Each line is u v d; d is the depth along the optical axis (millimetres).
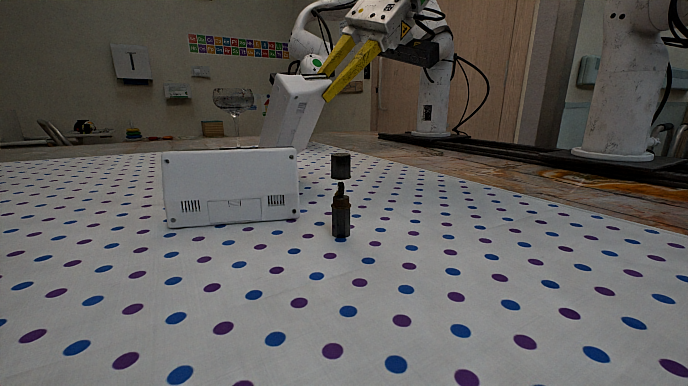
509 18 1197
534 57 1140
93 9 2225
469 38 1359
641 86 533
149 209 388
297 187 344
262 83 2935
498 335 177
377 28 422
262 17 2794
